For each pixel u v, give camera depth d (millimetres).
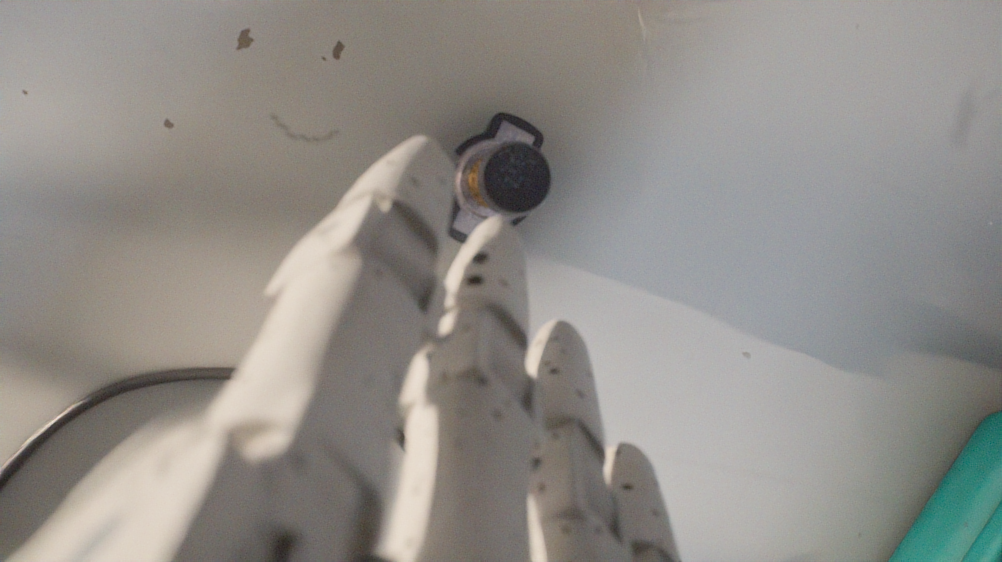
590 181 227
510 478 66
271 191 212
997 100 246
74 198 204
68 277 206
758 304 241
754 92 232
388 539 230
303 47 209
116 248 207
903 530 260
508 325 94
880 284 247
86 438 212
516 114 221
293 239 214
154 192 207
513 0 217
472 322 84
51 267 205
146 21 201
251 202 211
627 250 231
